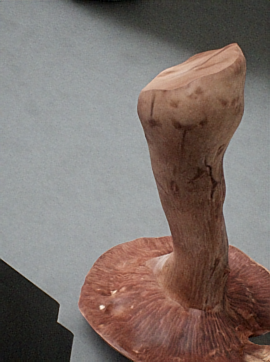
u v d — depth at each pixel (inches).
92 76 8.88
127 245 7.18
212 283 6.42
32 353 2.35
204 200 6.09
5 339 2.19
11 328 2.22
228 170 8.46
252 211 8.16
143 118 5.89
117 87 8.87
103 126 8.41
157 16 9.94
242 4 10.62
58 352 2.51
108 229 7.51
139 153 8.28
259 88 9.53
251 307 6.84
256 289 7.01
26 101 8.35
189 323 6.46
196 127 5.73
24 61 8.75
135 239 7.28
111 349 6.68
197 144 5.81
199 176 5.97
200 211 6.13
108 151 8.19
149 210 7.80
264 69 9.80
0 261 2.27
